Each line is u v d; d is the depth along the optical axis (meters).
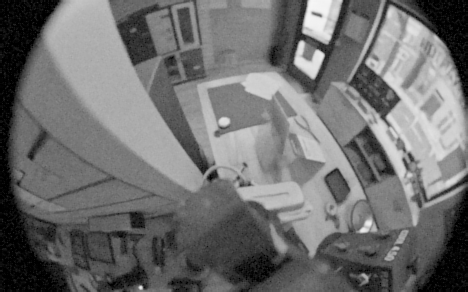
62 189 0.074
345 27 0.883
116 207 0.202
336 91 1.274
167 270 0.299
